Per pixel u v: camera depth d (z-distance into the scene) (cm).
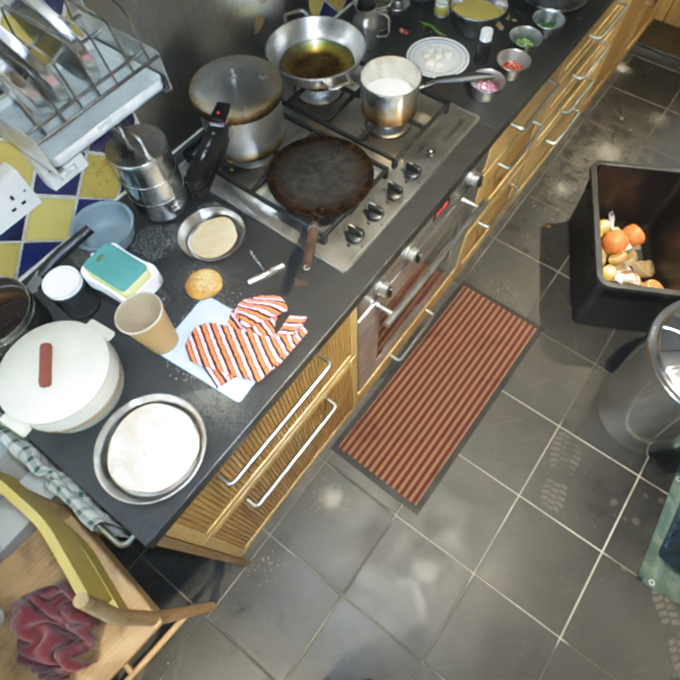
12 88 70.5
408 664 154.4
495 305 208.8
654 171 199.2
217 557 131.0
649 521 171.3
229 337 100.7
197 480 90.2
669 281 200.4
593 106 260.4
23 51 68.7
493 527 171.4
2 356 97.0
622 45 228.2
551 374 195.5
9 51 69.1
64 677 115.4
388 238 112.9
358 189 112.4
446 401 190.9
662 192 207.4
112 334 95.6
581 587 162.8
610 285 175.5
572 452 182.1
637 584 162.9
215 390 97.7
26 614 114.2
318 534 171.5
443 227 139.0
